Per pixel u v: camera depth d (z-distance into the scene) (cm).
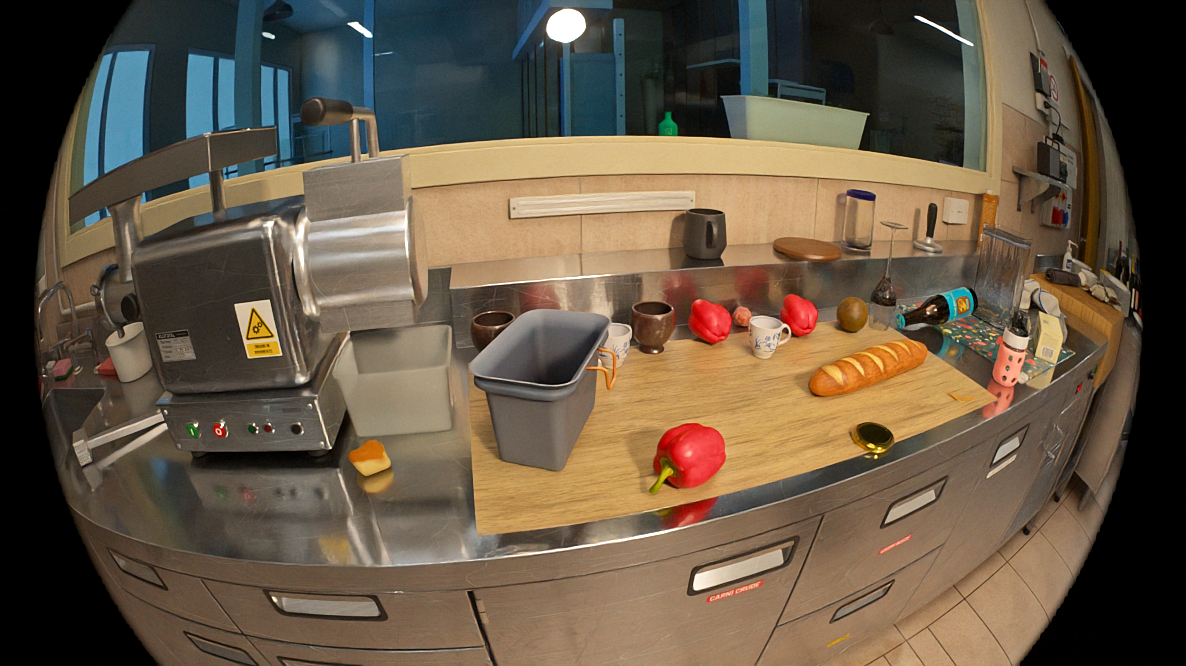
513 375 66.8
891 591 82.7
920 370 81.3
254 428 56.9
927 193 127.3
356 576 45.4
